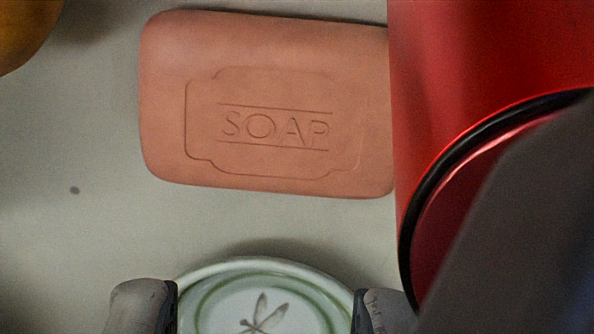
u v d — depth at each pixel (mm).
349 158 324
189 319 388
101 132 354
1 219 378
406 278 132
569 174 50
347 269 383
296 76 308
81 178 366
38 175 366
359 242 376
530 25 133
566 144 54
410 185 128
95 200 371
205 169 328
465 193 122
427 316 60
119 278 392
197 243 380
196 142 322
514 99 119
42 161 362
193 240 379
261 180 330
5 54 269
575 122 54
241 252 381
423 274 130
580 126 53
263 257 356
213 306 386
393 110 157
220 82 310
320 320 387
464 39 140
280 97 311
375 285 387
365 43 307
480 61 132
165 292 196
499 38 134
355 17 324
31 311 404
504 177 62
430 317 59
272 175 329
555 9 135
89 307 401
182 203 370
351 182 329
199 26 307
